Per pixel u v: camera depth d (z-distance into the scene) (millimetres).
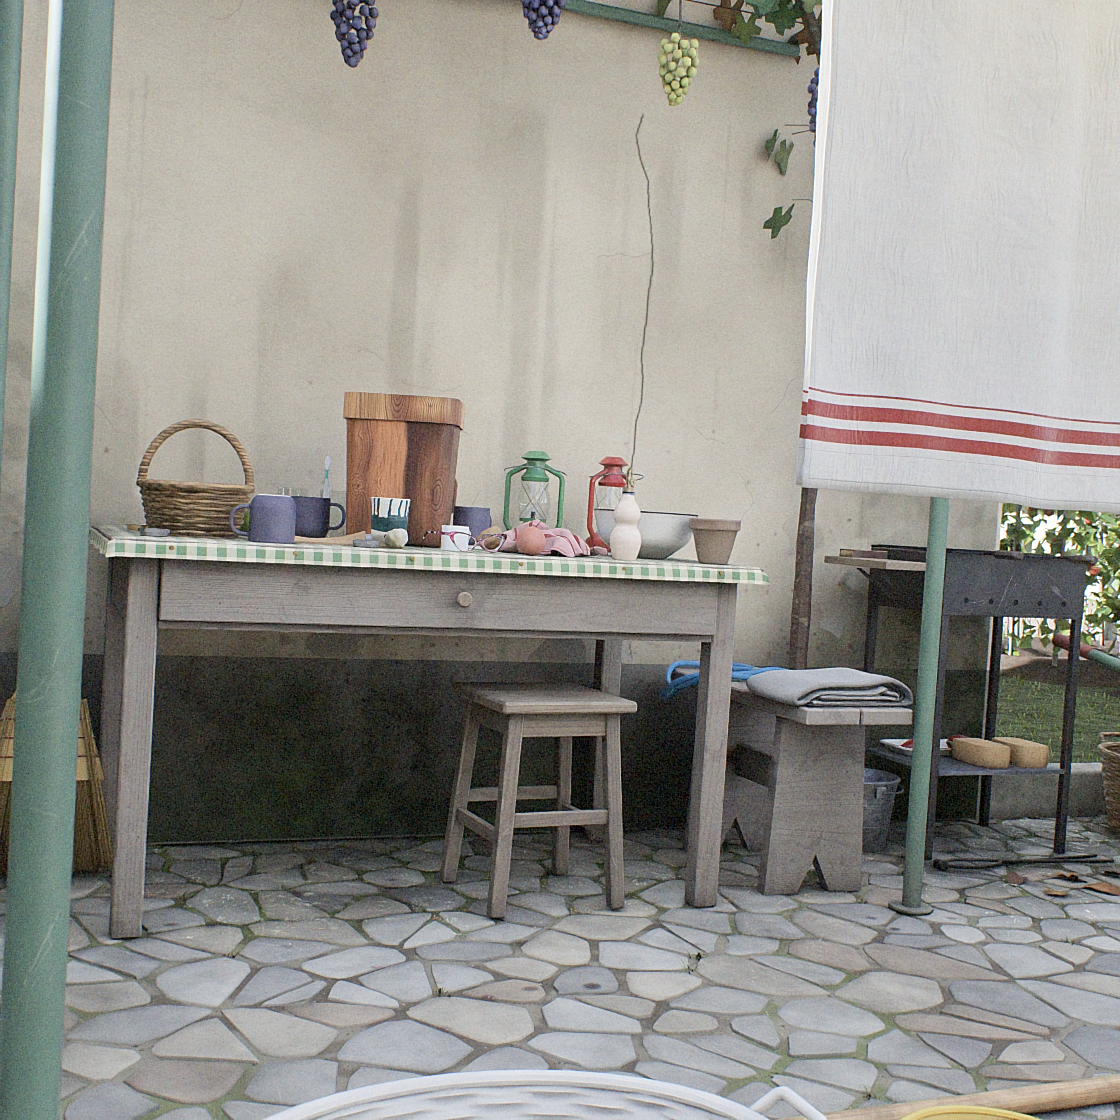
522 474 3532
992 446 1648
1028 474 1656
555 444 3561
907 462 1613
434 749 3484
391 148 3361
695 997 2428
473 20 3419
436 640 3471
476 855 3317
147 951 2495
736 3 3617
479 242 3456
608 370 3604
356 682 3402
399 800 3458
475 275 3457
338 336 3338
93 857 2932
